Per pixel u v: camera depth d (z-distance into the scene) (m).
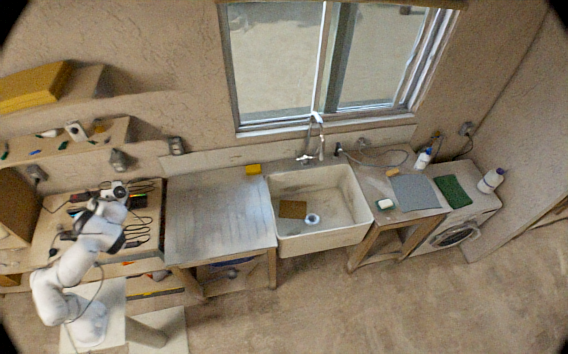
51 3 0.873
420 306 2.199
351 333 2.070
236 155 1.769
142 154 1.608
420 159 1.806
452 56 1.502
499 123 1.900
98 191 1.653
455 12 1.307
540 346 1.961
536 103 1.580
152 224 1.574
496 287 2.292
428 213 1.683
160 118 1.439
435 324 2.112
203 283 2.074
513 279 2.335
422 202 1.726
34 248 1.437
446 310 2.178
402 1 1.145
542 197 1.640
